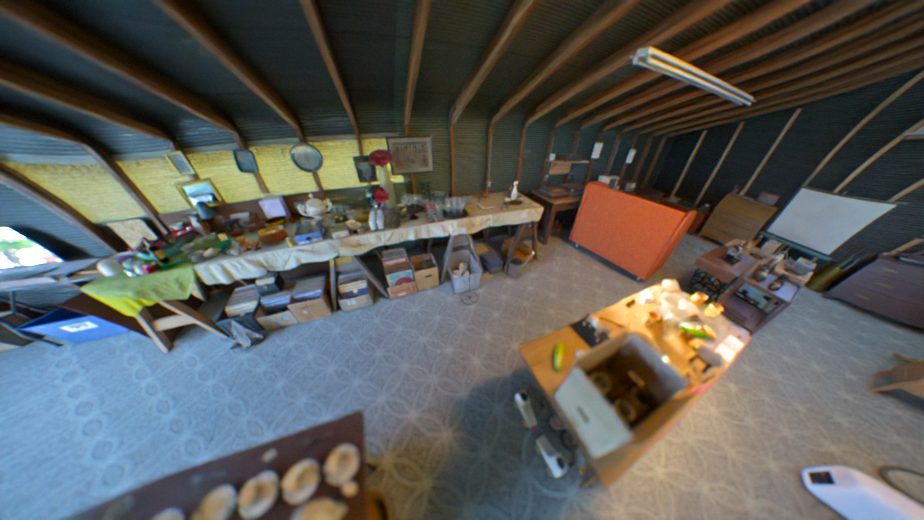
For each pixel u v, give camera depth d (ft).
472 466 4.480
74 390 4.940
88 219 5.664
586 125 10.942
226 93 4.872
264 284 7.026
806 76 6.730
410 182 9.720
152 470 3.832
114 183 5.536
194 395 5.147
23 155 4.709
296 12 3.274
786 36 4.486
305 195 7.860
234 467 2.547
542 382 3.811
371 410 5.323
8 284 4.699
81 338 6.004
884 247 8.277
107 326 6.130
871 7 4.297
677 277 10.425
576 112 9.277
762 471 4.124
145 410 4.699
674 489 4.027
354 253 7.046
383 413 5.284
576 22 4.419
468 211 9.030
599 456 2.892
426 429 5.045
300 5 3.182
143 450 4.073
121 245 6.360
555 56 5.347
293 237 6.868
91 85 3.716
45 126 4.302
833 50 5.469
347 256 7.093
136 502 2.173
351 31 3.954
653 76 6.214
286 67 4.559
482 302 8.681
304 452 2.797
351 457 2.774
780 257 7.484
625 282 9.985
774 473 4.078
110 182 5.497
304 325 7.390
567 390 3.194
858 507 3.365
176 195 6.403
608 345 3.264
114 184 5.554
